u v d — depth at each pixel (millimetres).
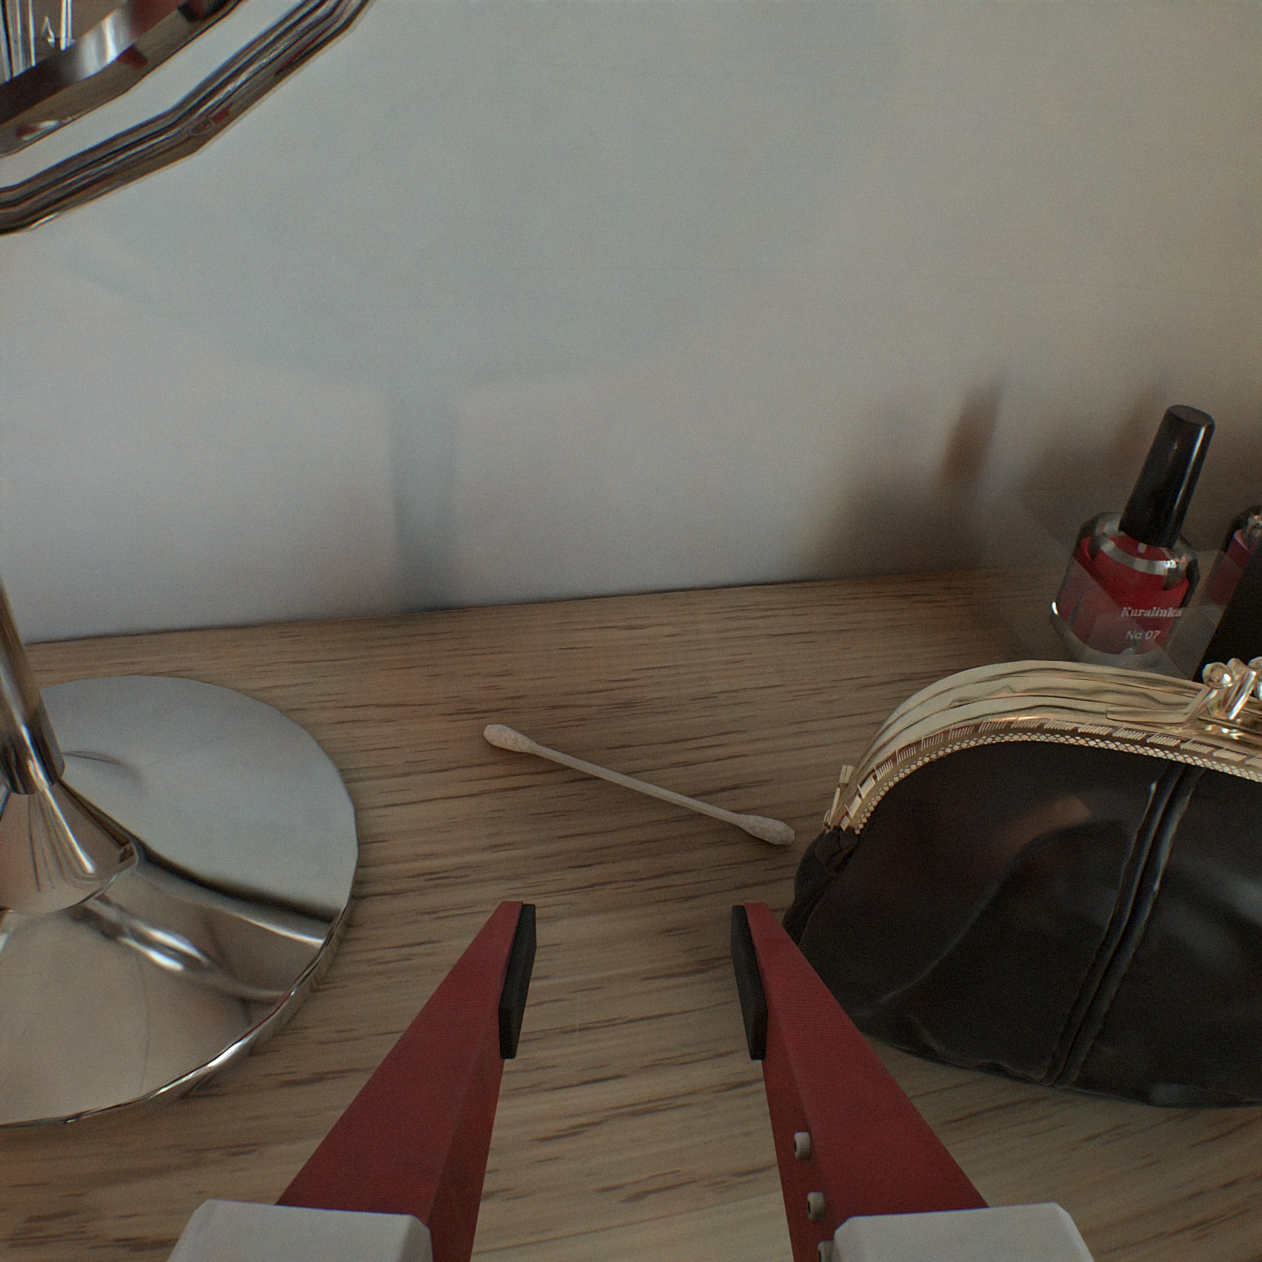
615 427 268
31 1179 143
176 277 216
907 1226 75
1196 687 141
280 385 237
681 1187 157
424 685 254
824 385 276
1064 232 266
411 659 262
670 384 264
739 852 219
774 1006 124
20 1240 135
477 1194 108
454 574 282
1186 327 295
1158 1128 169
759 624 288
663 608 290
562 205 230
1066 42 233
